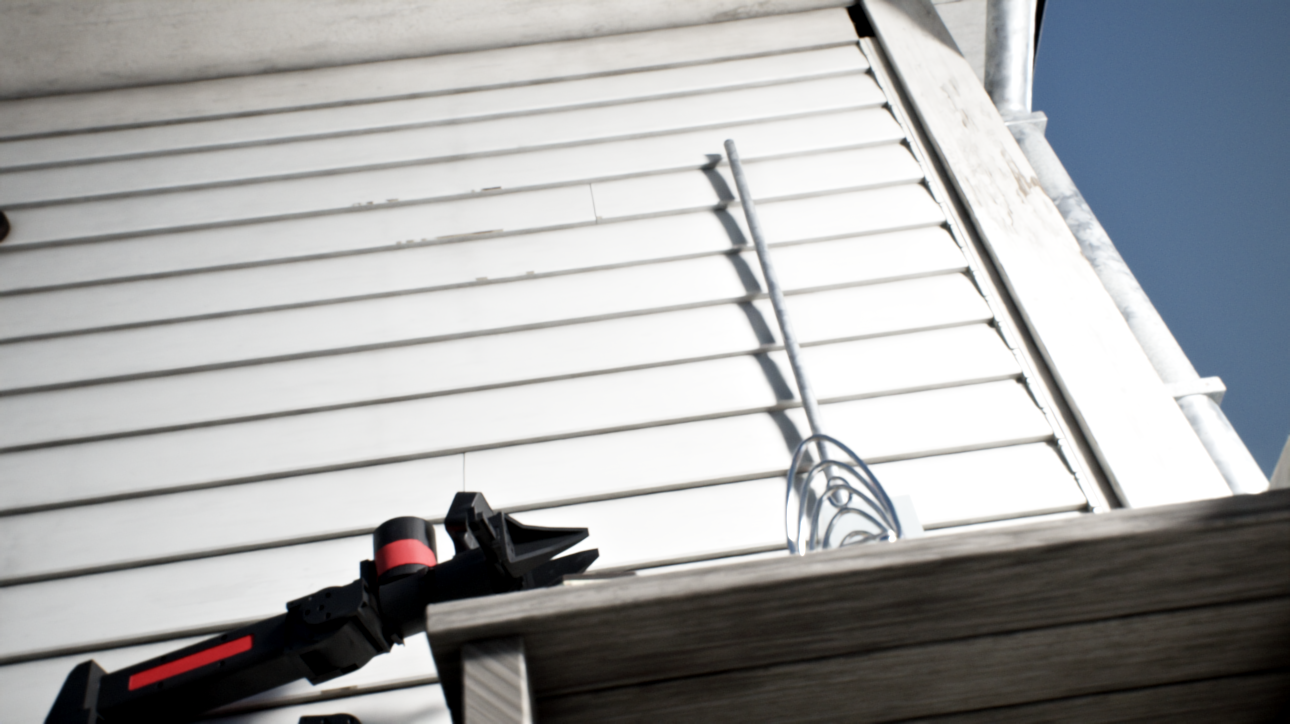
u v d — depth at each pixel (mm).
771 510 1432
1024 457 1474
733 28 2204
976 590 811
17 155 2042
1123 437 1447
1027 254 1689
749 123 2012
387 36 2165
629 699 845
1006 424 1503
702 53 2151
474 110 2068
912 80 2013
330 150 2013
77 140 2071
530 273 1760
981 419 1512
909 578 793
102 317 1741
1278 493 809
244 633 1203
